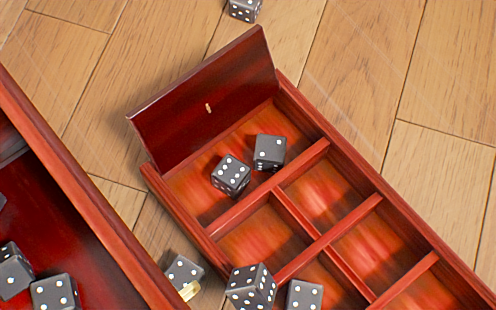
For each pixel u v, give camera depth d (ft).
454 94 1.459
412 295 1.273
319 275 1.288
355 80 1.473
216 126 1.292
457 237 1.328
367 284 1.281
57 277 1.050
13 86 0.811
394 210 1.255
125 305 1.095
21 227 1.149
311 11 1.548
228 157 1.318
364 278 1.286
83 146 1.408
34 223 1.152
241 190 1.341
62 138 1.416
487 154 1.401
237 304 1.110
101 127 1.426
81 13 1.546
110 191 1.367
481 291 1.177
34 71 1.483
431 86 1.467
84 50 1.505
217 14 1.544
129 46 1.509
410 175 1.382
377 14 1.544
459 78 1.475
